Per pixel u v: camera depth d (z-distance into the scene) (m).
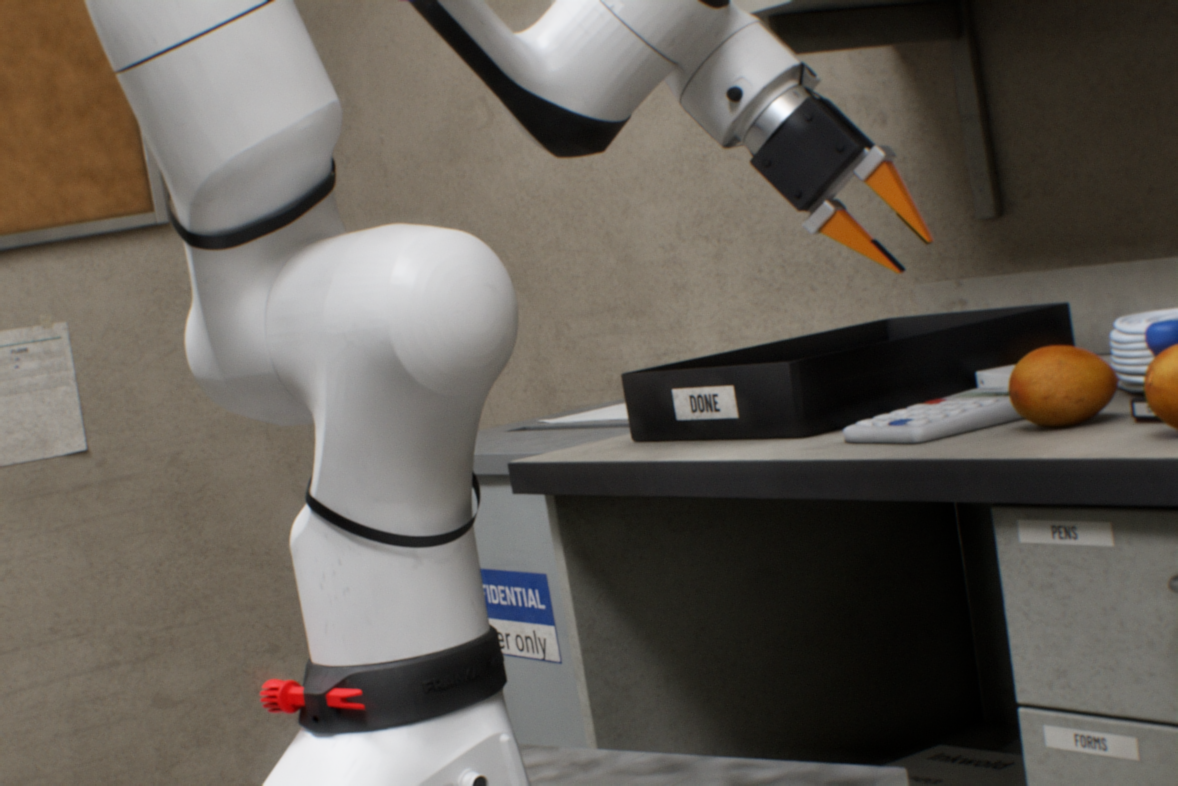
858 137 1.435
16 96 3.031
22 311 3.064
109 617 3.158
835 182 1.442
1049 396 1.388
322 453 1.113
